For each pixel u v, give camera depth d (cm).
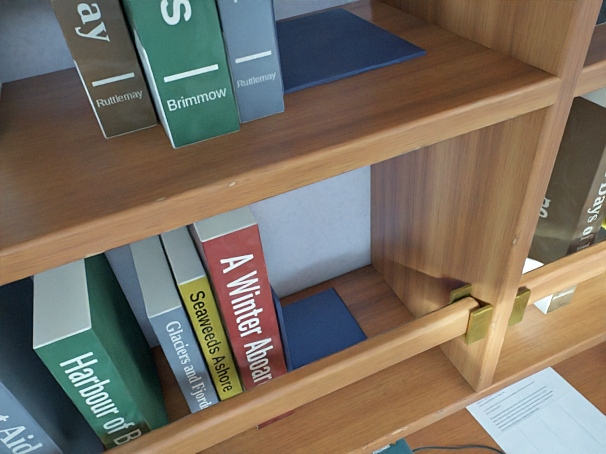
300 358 51.9
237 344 38.1
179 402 49.7
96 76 24.4
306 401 37.8
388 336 38.6
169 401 49.9
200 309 37.7
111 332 34.8
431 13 34.8
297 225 53.9
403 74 29.0
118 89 25.2
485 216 36.6
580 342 50.4
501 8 28.8
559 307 53.7
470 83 27.2
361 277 60.5
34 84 33.8
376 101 26.7
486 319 40.1
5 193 23.2
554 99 27.5
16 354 33.9
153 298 36.6
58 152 25.8
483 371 44.8
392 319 55.0
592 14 25.0
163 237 39.7
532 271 42.3
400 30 34.7
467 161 36.4
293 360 51.8
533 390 78.7
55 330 29.3
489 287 39.2
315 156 23.3
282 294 59.5
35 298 31.6
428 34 33.6
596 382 78.8
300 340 53.7
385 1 39.7
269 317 37.8
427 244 46.4
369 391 48.5
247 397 35.7
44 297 31.6
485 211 36.4
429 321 39.3
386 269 57.8
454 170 38.4
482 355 43.7
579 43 25.8
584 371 80.5
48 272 33.4
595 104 39.5
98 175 23.6
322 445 44.8
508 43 29.1
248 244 32.6
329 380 37.4
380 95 27.2
